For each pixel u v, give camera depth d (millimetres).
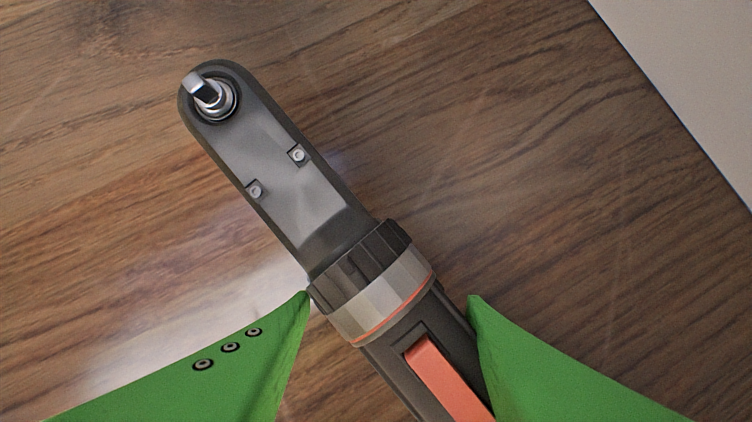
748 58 163
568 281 183
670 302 182
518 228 188
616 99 205
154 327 172
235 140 123
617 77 208
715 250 189
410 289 111
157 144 190
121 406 76
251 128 123
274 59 203
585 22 215
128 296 174
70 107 193
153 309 173
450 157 194
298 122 196
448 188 191
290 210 122
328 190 122
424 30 210
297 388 168
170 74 199
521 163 195
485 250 185
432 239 185
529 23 213
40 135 189
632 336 178
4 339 168
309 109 197
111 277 176
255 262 180
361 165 192
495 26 212
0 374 165
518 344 101
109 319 172
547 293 181
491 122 199
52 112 192
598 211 191
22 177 184
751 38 158
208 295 176
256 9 209
